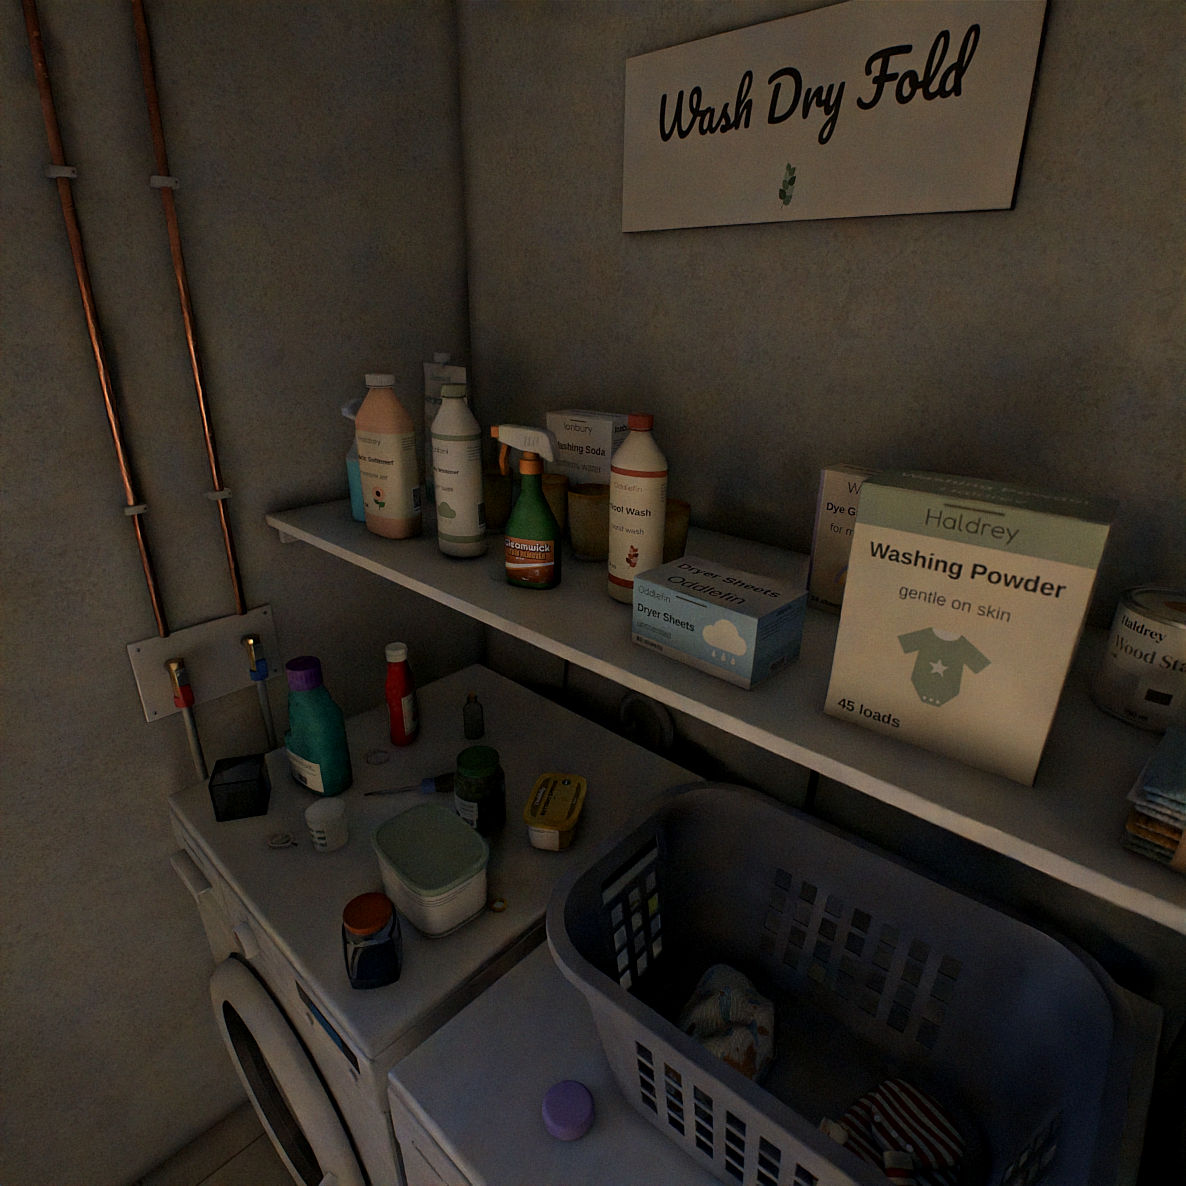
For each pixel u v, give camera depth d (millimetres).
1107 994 622
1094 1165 490
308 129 1195
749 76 979
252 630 1361
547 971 915
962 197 849
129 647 1199
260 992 1084
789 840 861
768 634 723
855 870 810
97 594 1146
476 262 1488
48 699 1130
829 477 872
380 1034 827
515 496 1476
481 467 1069
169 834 1345
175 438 1173
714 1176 691
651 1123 739
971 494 568
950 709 610
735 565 1094
